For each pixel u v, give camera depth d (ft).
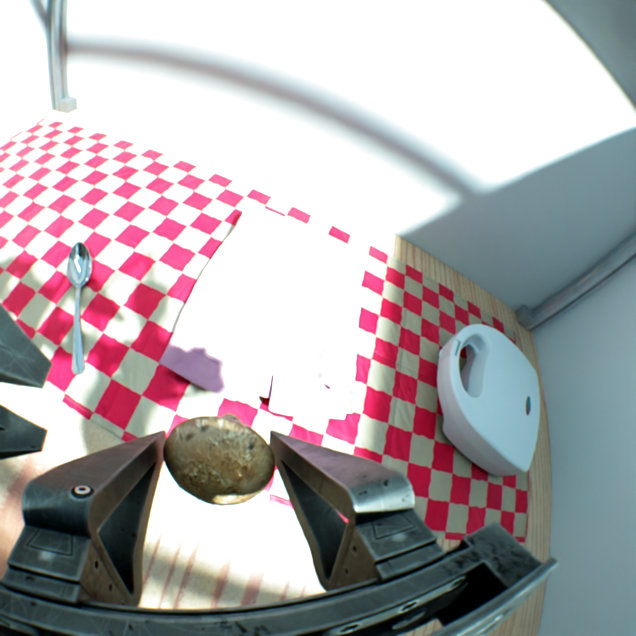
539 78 0.931
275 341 1.079
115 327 0.989
